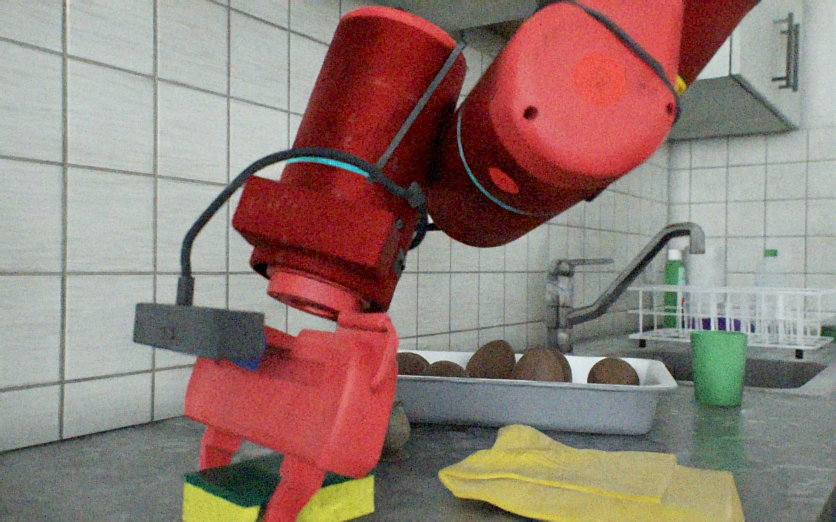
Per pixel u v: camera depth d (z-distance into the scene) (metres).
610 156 0.420
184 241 0.501
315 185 0.508
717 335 0.977
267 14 0.979
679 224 1.352
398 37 0.531
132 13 0.819
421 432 0.798
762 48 1.775
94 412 0.785
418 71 0.531
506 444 0.657
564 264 1.450
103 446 0.733
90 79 0.780
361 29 0.538
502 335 1.511
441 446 0.738
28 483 0.614
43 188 0.740
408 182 0.526
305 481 0.462
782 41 1.974
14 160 0.718
